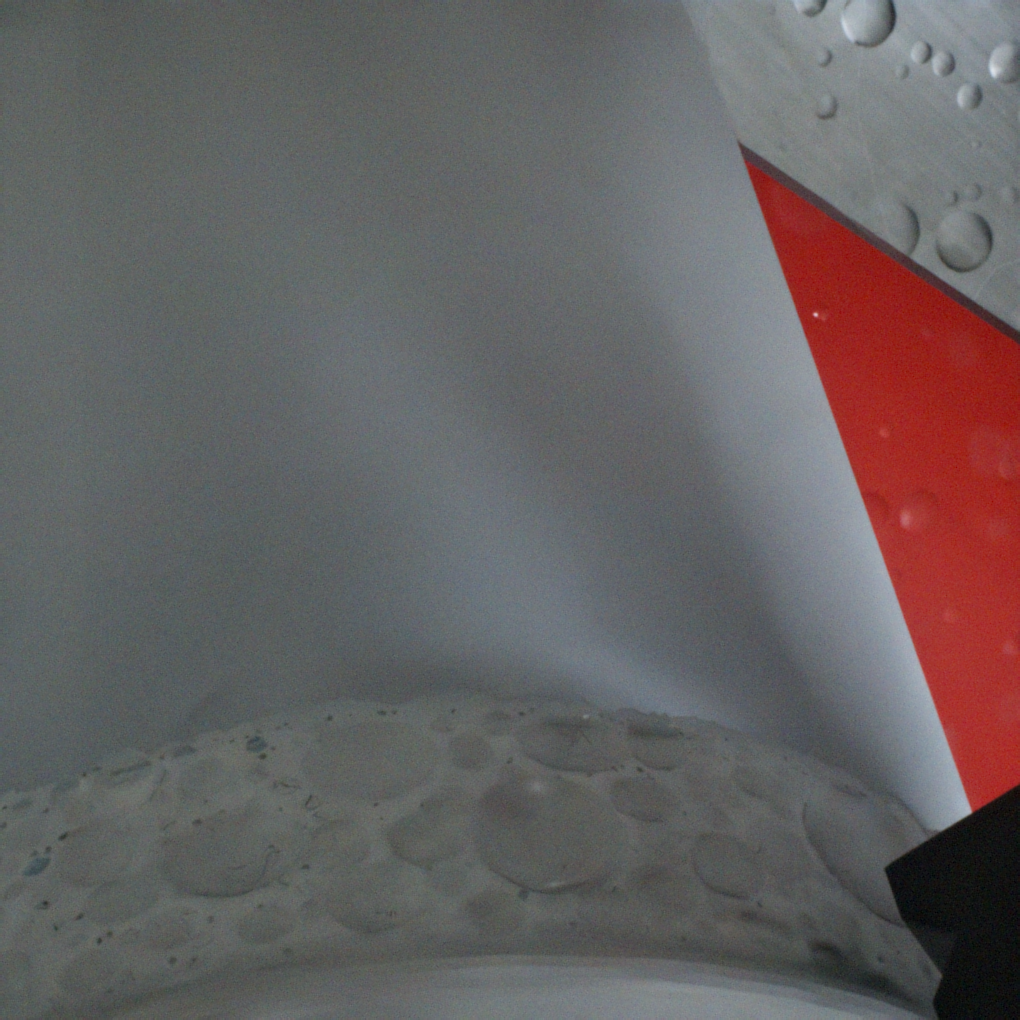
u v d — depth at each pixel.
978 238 0.283
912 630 0.205
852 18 0.270
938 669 0.207
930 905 0.075
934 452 0.201
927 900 0.075
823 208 0.200
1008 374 0.205
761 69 0.269
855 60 0.272
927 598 0.205
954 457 0.202
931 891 0.075
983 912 0.073
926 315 0.201
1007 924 0.071
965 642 0.207
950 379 0.202
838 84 0.272
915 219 0.280
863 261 0.199
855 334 0.198
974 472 0.203
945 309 0.203
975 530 0.204
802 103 0.271
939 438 0.201
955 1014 0.070
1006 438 0.205
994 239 0.283
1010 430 0.205
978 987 0.070
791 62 0.270
